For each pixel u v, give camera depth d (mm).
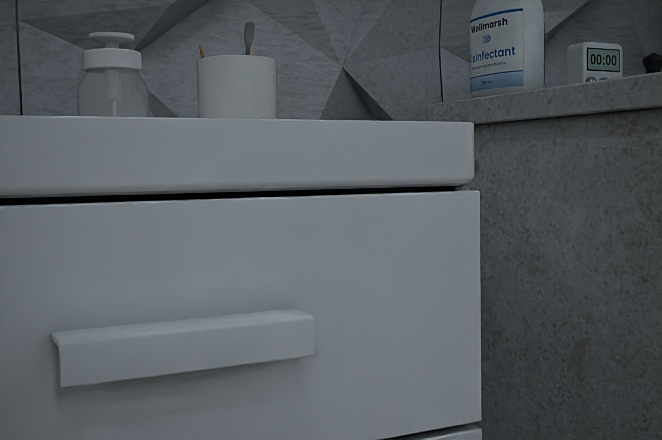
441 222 546
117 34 703
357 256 518
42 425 437
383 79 1062
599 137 802
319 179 504
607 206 796
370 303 524
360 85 1039
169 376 467
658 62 1107
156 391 464
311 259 504
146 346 434
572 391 849
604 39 1243
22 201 762
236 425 486
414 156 534
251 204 485
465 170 553
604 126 796
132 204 453
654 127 743
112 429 453
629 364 780
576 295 838
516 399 927
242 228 483
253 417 491
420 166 537
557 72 1214
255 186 487
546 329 879
